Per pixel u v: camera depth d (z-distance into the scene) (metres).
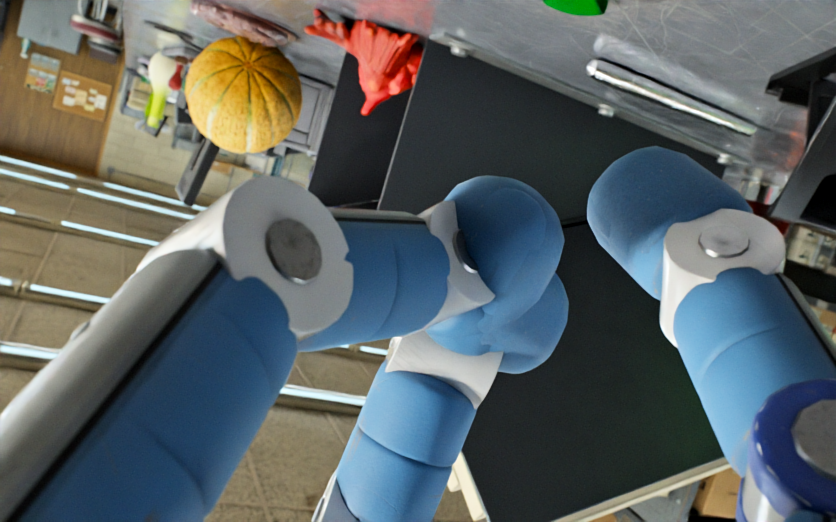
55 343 4.069
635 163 0.113
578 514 0.468
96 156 11.274
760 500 0.075
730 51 0.332
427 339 0.108
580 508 0.440
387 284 0.084
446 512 3.481
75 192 9.016
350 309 0.080
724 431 0.083
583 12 0.279
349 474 0.109
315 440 3.848
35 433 0.050
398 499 0.106
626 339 0.525
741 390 0.082
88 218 7.894
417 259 0.089
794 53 0.308
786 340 0.083
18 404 0.054
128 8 0.943
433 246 0.093
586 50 0.413
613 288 0.552
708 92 0.423
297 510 3.068
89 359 0.056
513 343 0.108
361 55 0.546
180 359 0.058
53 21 10.297
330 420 4.193
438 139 0.526
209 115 0.810
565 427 0.472
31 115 10.801
